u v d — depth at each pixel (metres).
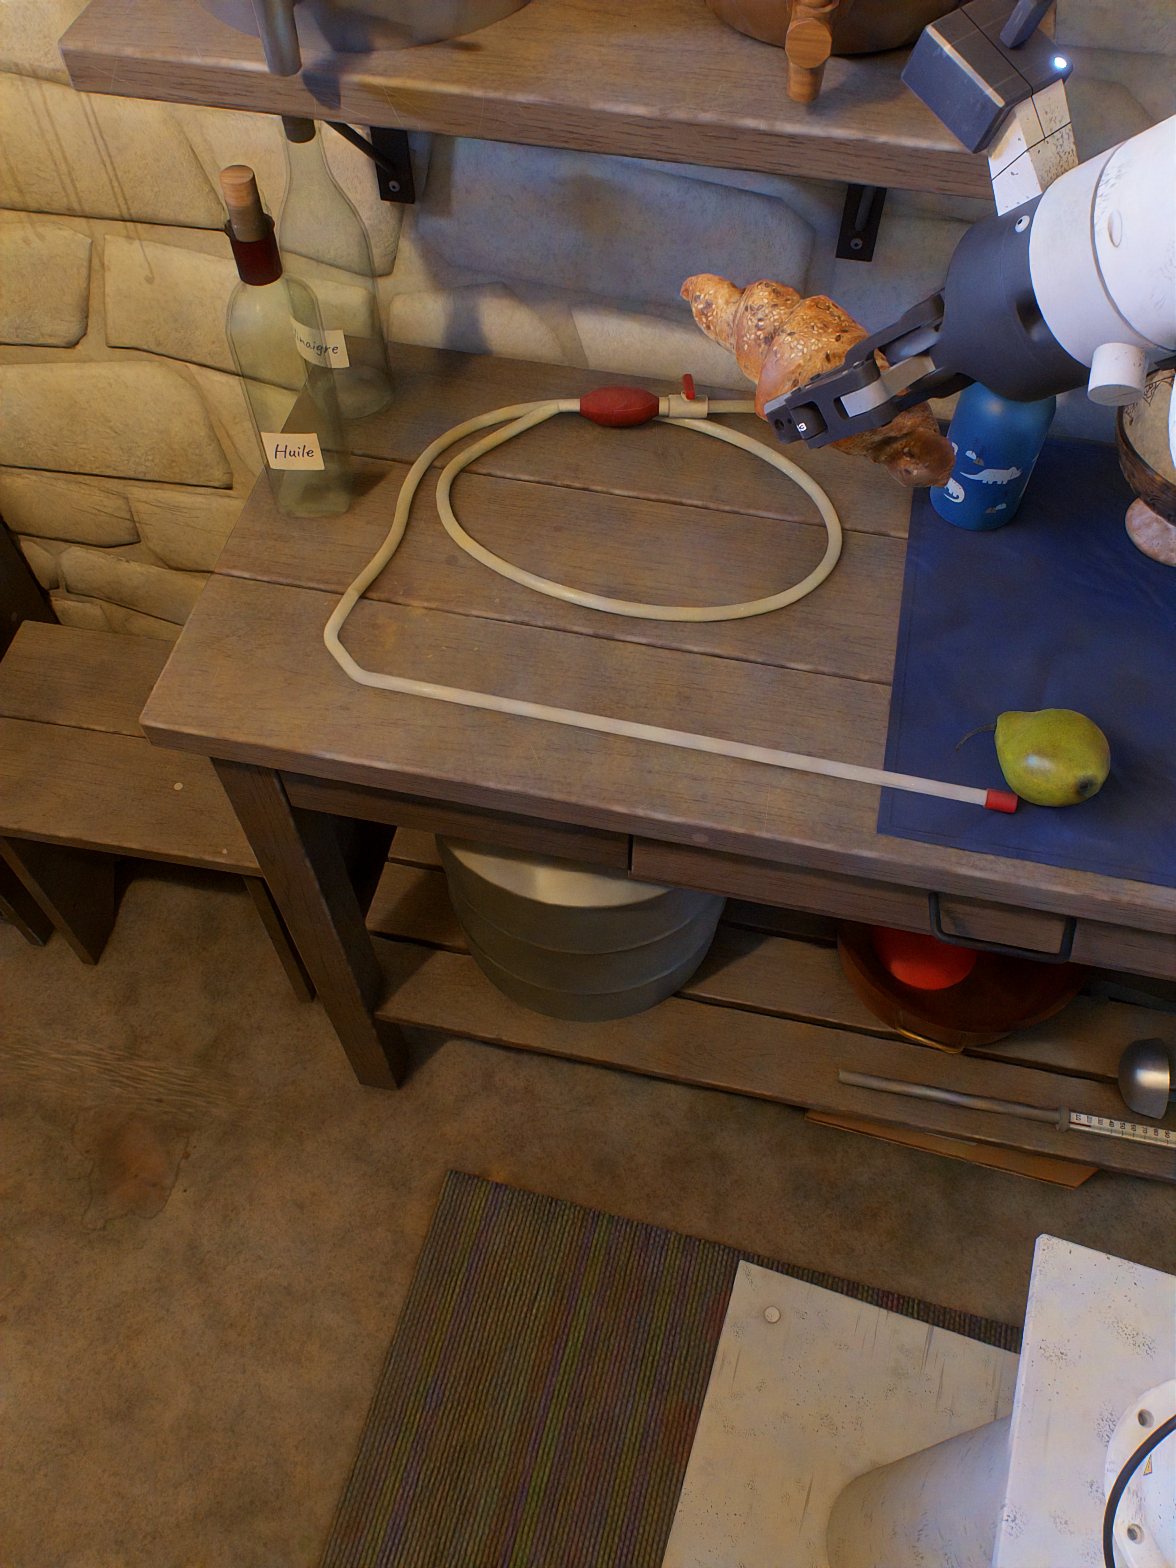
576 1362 1.469
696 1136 1.616
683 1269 1.524
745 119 0.635
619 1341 1.481
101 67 0.684
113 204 1.092
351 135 0.891
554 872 1.165
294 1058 1.675
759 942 1.487
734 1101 1.640
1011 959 1.470
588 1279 1.518
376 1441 1.427
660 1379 1.459
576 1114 1.632
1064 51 0.837
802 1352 1.462
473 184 1.004
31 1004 1.719
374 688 0.931
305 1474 1.415
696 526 1.016
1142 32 0.809
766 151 0.644
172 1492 1.407
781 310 0.610
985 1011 1.436
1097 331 0.445
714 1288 1.511
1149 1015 1.435
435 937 1.493
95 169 1.067
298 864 1.131
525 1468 1.411
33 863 1.541
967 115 0.452
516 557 0.999
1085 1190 1.576
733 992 1.453
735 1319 1.481
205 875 1.823
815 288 1.023
